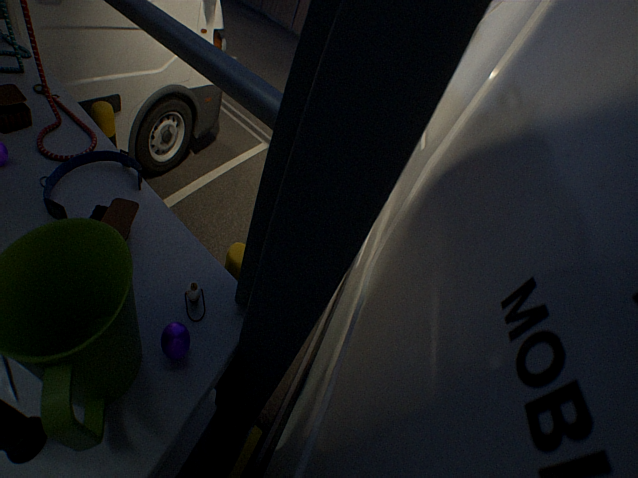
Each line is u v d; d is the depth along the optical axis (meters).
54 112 0.416
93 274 0.245
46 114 0.423
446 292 0.289
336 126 0.180
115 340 0.193
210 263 0.430
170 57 1.717
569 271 0.141
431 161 0.731
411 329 0.329
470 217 0.330
